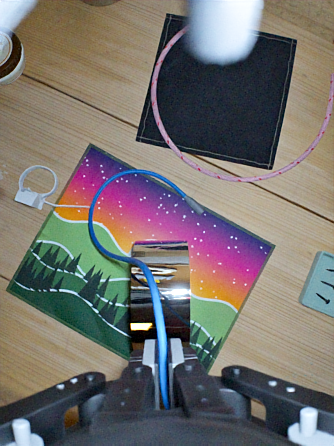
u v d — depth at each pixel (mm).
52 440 120
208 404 109
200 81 427
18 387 400
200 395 115
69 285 407
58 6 433
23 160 418
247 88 427
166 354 186
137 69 428
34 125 422
